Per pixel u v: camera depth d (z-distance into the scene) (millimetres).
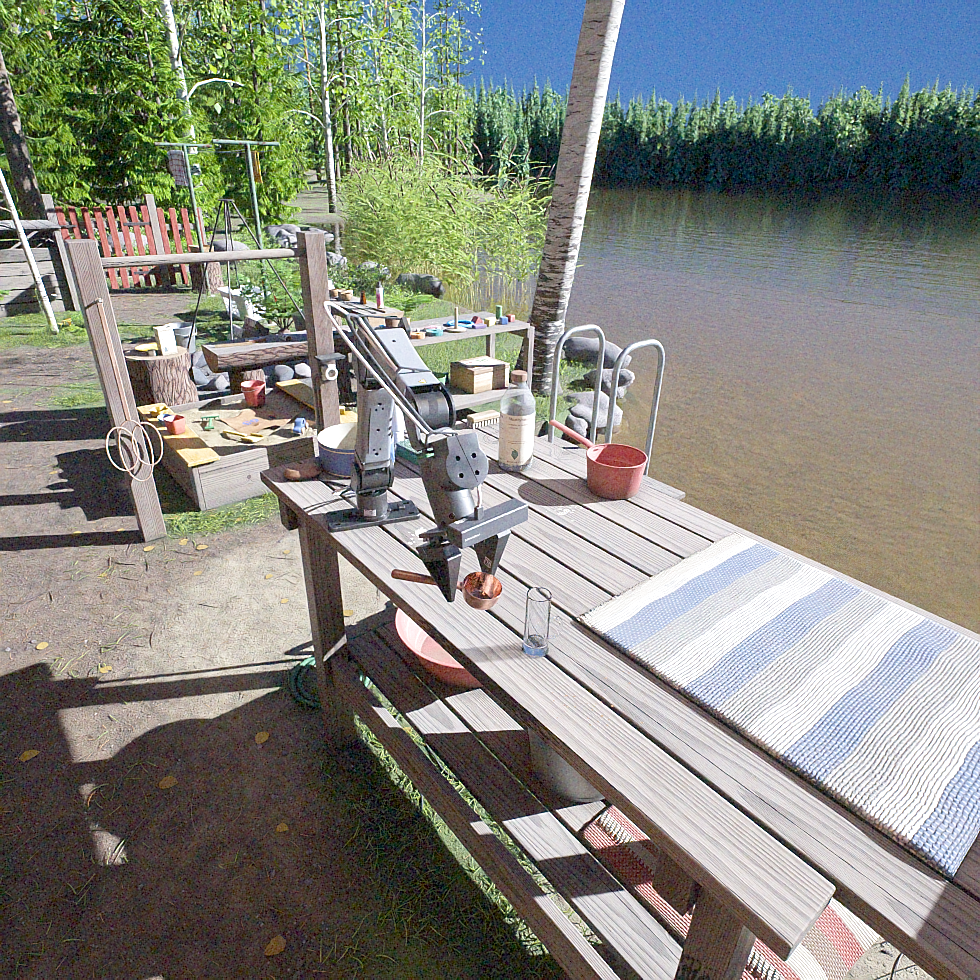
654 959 1050
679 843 711
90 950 1335
